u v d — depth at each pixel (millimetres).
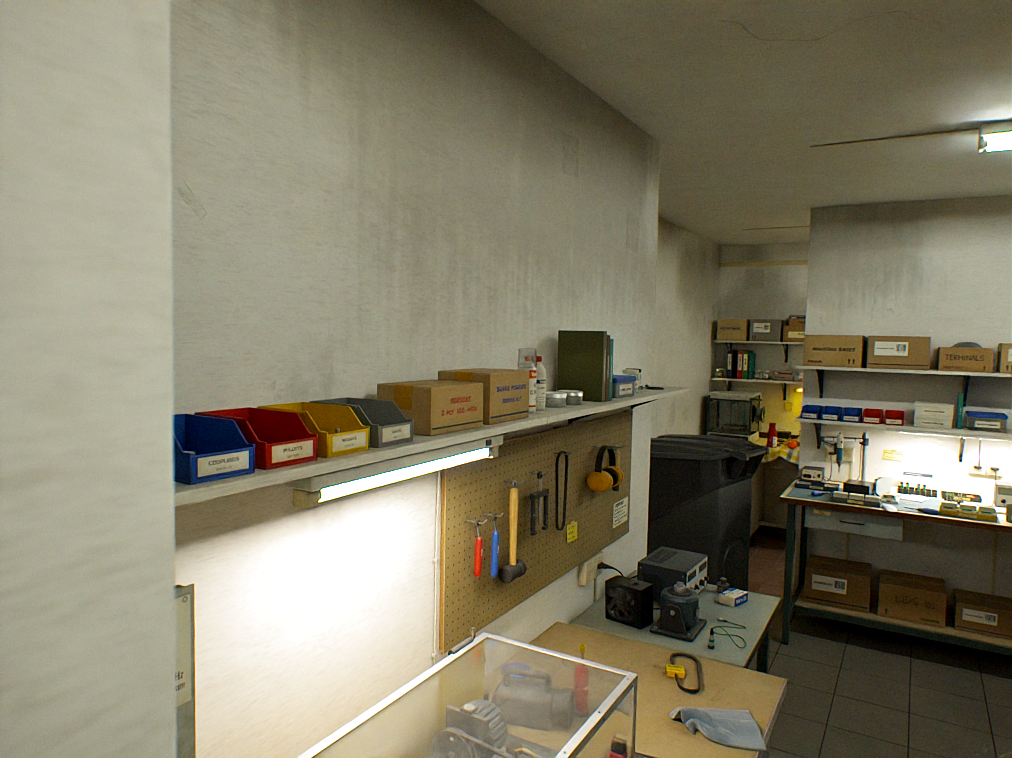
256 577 1315
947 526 4362
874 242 4495
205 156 1179
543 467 2259
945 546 4372
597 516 2670
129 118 252
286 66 1317
